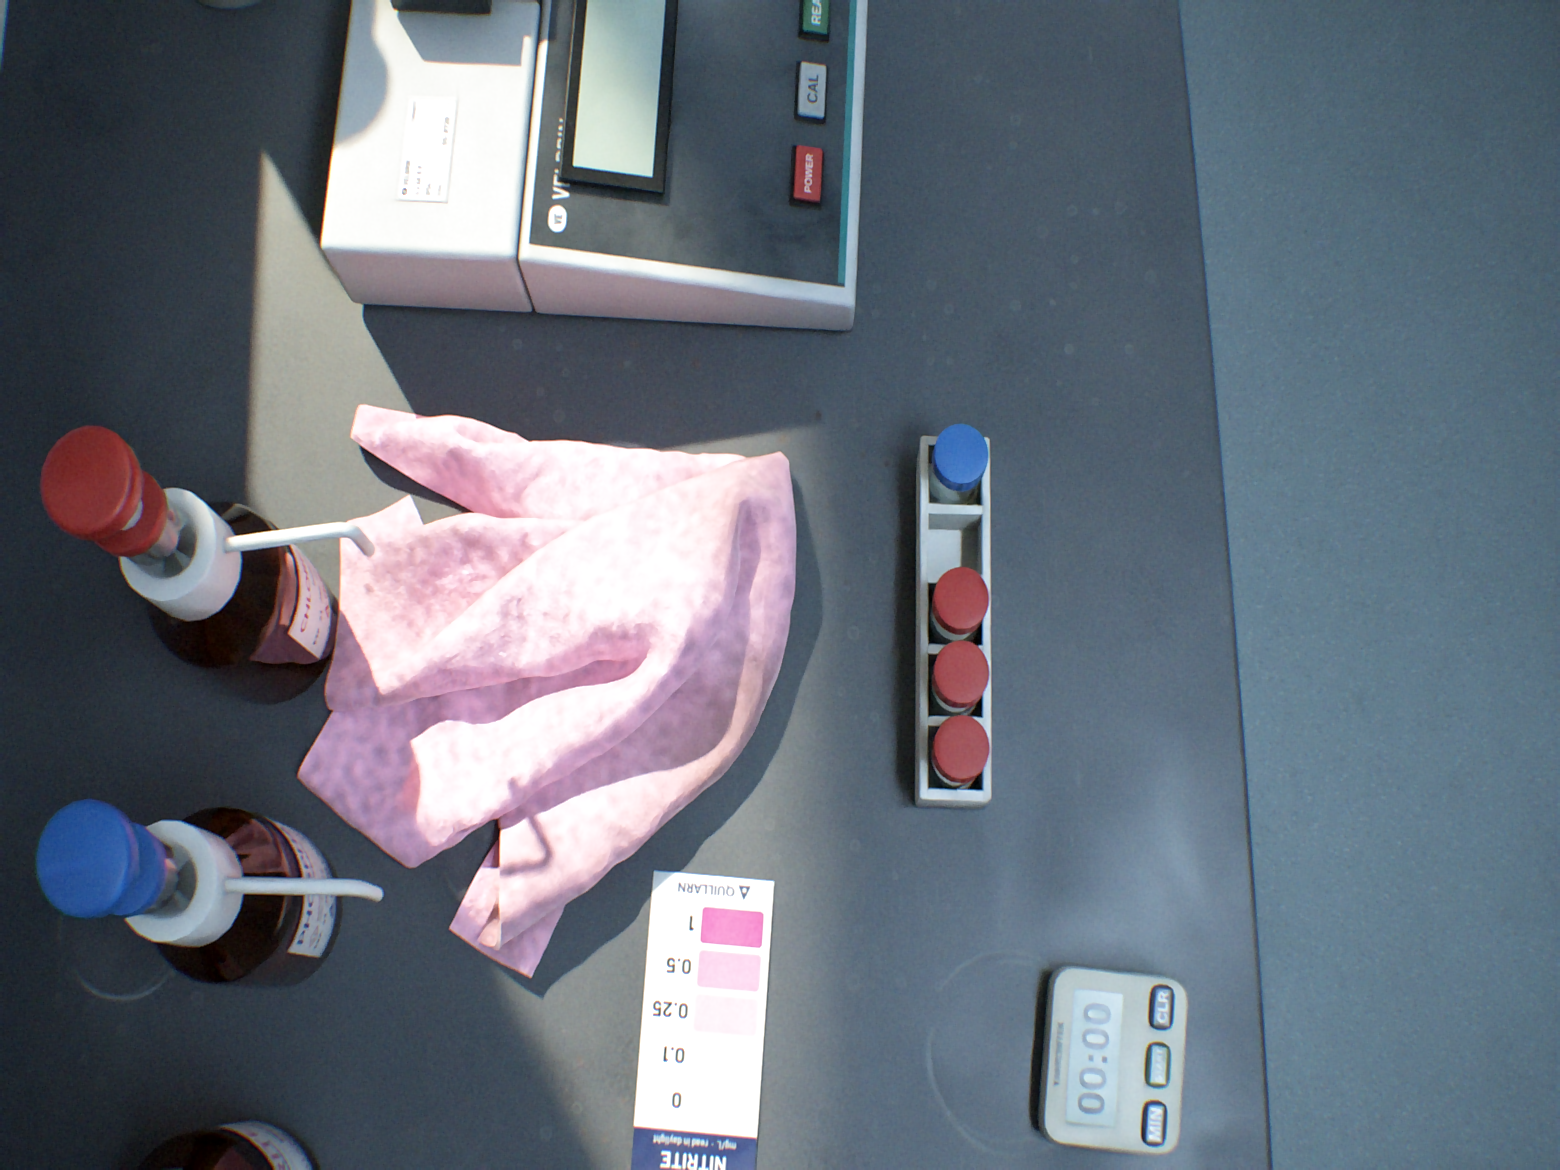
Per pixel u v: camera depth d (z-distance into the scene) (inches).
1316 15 75.92
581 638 32.60
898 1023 32.60
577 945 32.99
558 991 32.81
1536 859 68.00
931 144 36.34
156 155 36.56
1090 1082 31.55
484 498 34.27
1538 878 67.84
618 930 33.04
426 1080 32.49
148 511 26.37
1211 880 33.07
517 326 35.61
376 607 34.02
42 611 34.49
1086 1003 31.85
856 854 33.28
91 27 37.24
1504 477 71.34
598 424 35.14
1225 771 33.51
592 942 33.00
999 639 34.12
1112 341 35.38
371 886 28.14
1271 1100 66.23
